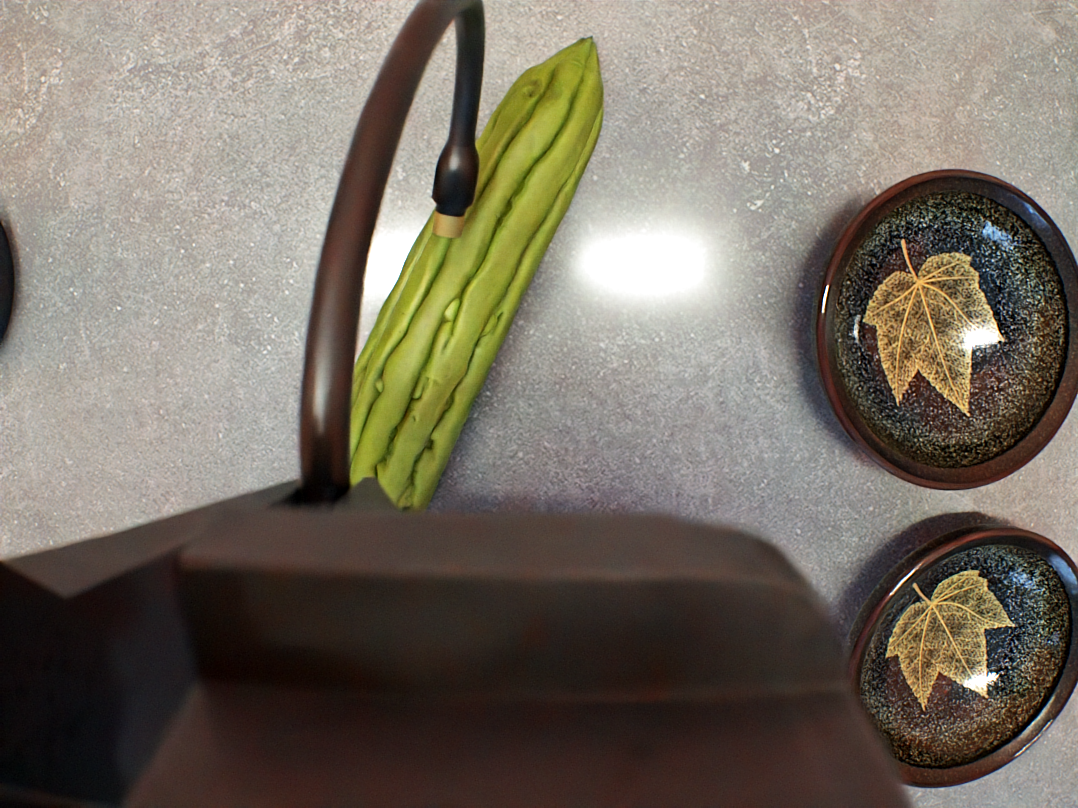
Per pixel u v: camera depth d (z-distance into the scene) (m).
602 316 0.260
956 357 0.248
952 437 0.242
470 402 0.236
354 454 0.235
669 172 0.254
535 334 0.261
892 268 0.243
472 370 0.232
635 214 0.256
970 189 0.216
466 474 0.268
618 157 0.253
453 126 0.193
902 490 0.266
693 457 0.266
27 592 0.051
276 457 0.268
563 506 0.269
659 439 0.265
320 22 0.248
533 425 0.265
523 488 0.268
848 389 0.238
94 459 0.270
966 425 0.243
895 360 0.249
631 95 0.251
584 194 0.255
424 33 0.116
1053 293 0.227
